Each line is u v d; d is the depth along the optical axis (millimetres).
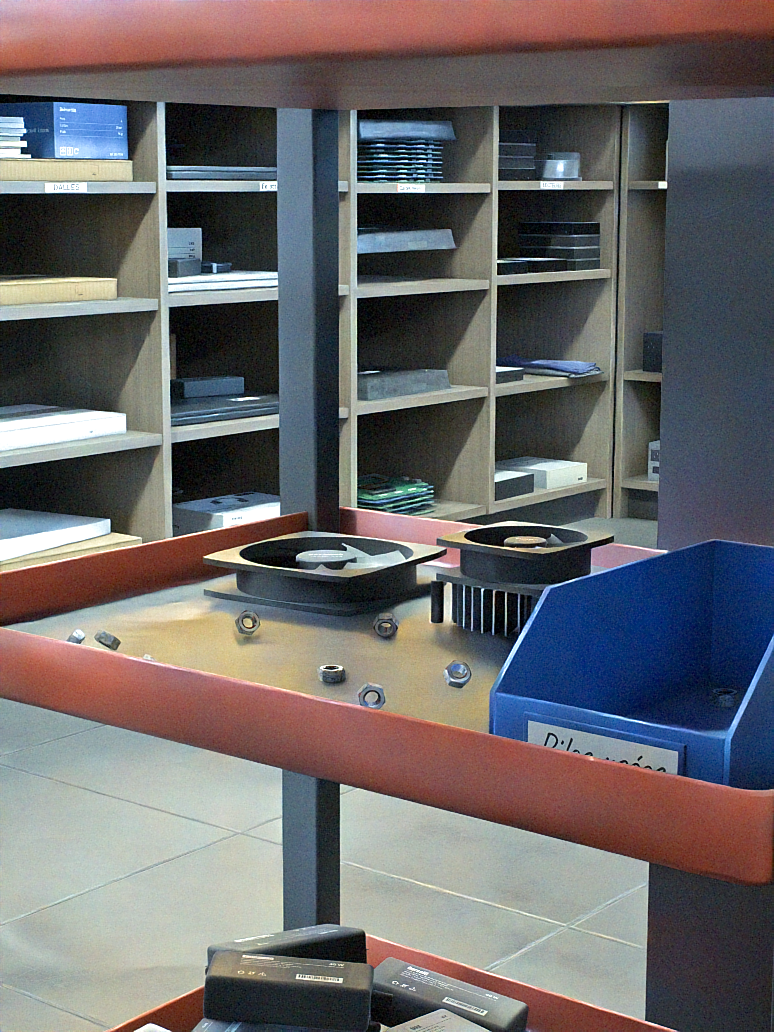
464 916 1953
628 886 2038
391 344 4011
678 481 1286
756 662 982
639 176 4186
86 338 3234
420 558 1224
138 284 3139
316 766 868
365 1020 1139
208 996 1141
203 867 2092
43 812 2275
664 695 963
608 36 723
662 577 949
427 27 774
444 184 3681
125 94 1100
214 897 2004
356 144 3454
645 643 943
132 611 1181
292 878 1413
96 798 2326
